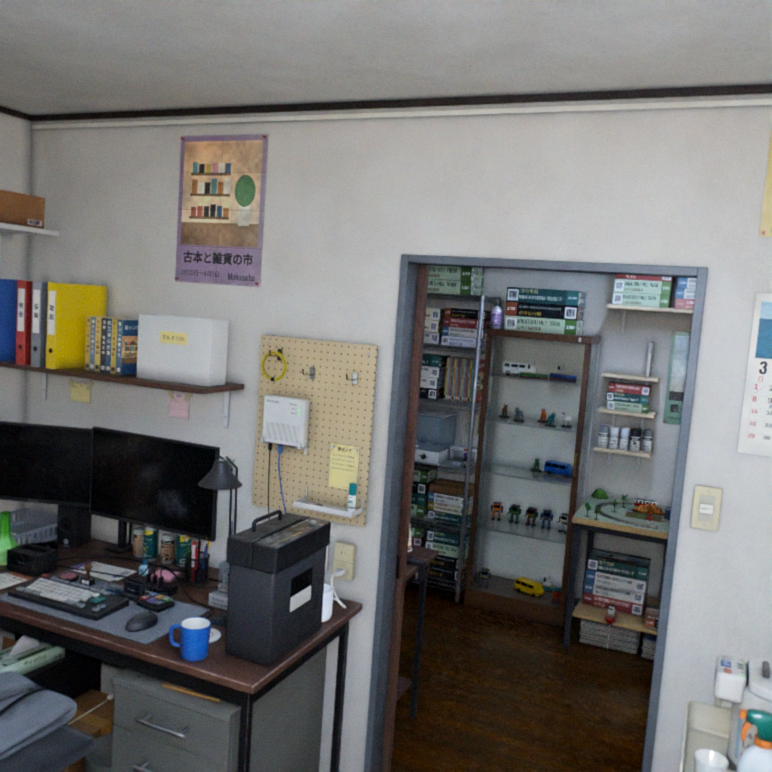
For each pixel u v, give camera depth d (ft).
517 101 7.366
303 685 7.949
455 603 14.781
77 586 8.043
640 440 14.148
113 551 9.415
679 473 7.005
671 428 14.108
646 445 14.074
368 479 8.315
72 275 9.824
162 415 9.388
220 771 6.804
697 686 7.091
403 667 12.030
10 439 9.231
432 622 13.828
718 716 6.559
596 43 5.850
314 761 8.386
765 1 4.889
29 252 10.098
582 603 13.688
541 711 10.996
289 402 8.418
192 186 8.980
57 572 8.652
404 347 8.098
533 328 13.995
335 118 8.149
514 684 11.738
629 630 13.102
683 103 6.781
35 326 9.045
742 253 6.706
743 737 5.619
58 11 5.999
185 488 8.496
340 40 6.198
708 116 6.743
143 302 9.392
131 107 9.053
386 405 8.172
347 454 8.316
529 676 12.033
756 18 5.166
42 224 9.393
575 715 10.953
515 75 6.781
